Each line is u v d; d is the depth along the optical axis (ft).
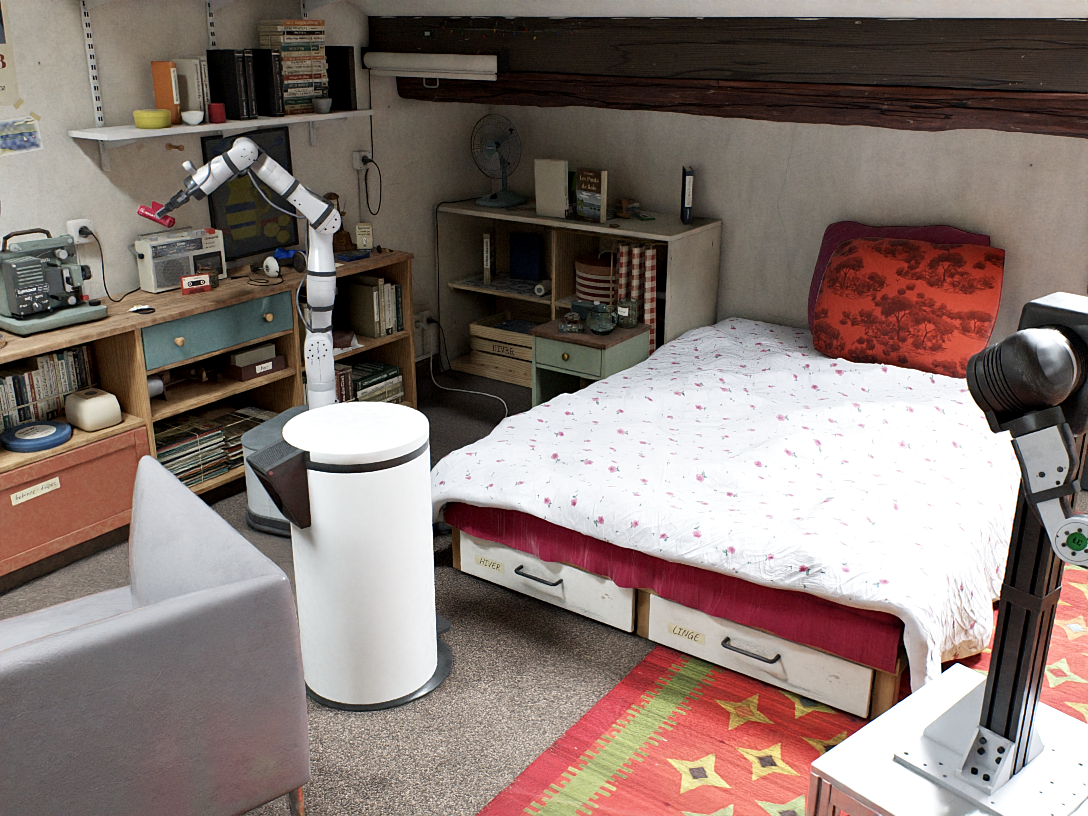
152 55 11.821
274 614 5.923
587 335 13.399
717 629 9.106
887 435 10.294
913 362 12.367
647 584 9.371
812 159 14.013
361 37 14.278
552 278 15.459
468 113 16.363
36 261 10.264
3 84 10.556
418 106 15.434
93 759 5.452
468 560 10.651
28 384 10.948
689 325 14.790
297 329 12.744
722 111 12.308
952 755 5.703
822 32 10.901
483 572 10.574
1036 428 4.433
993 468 10.135
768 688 8.953
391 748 8.227
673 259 14.025
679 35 11.810
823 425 10.867
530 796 7.698
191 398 11.885
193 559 6.318
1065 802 5.363
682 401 11.550
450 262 16.572
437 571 10.853
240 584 5.835
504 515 10.144
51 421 10.925
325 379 11.528
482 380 16.556
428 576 8.714
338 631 8.440
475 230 16.919
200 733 5.800
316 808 7.601
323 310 11.376
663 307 15.212
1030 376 4.369
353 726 8.480
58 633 5.413
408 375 14.675
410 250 15.904
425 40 13.857
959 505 9.312
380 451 7.973
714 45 11.608
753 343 13.771
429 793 7.751
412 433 8.243
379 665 8.557
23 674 5.149
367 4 13.861
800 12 10.881
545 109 16.190
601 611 9.814
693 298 14.727
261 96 12.697
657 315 14.803
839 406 11.028
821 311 13.157
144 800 5.704
